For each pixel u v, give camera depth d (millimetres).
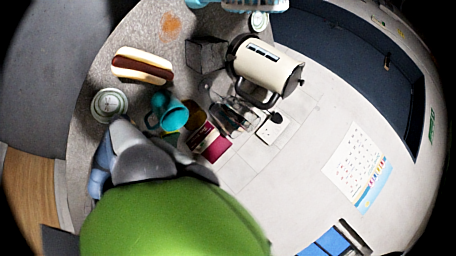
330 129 482
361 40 573
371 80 526
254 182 575
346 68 640
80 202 279
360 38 578
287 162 537
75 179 236
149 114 322
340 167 420
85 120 208
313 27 806
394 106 394
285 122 548
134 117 320
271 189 535
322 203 416
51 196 336
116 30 155
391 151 280
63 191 504
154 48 242
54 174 497
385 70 446
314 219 407
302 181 487
